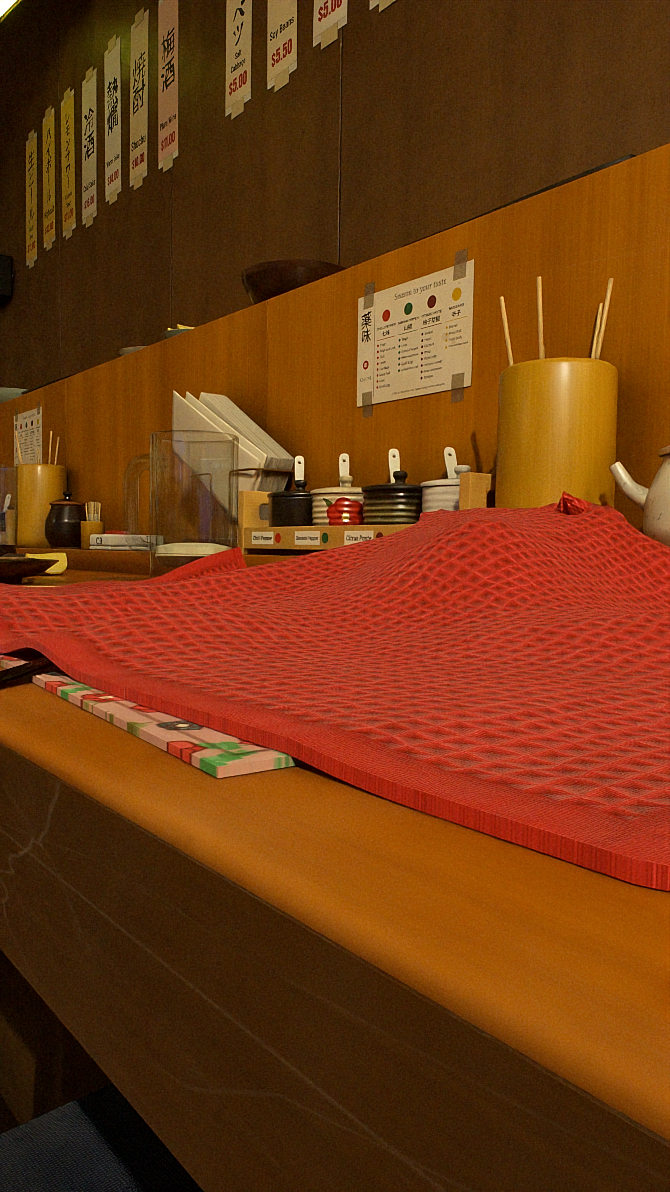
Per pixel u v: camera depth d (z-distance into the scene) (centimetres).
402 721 15.1
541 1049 6.4
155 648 22.9
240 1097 9.7
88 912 13.1
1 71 219.0
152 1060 11.5
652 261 59.6
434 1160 7.2
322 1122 8.5
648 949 7.6
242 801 11.8
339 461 83.6
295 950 8.8
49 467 138.2
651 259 59.6
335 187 115.1
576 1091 6.1
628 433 61.5
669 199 58.5
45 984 14.7
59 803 13.9
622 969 7.2
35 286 204.8
